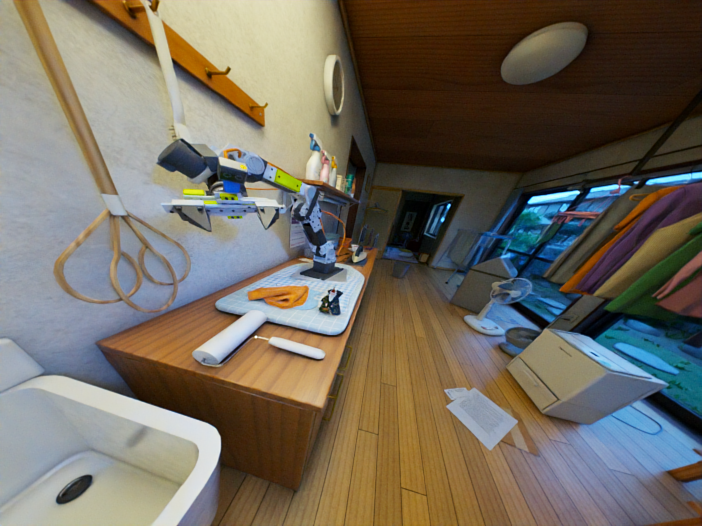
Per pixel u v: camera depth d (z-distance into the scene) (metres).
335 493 0.610
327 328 0.470
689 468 0.739
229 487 0.596
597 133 1.618
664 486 0.734
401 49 1.048
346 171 1.694
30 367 0.295
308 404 0.309
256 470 0.584
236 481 0.610
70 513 0.298
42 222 0.281
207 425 0.269
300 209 0.589
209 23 0.406
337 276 0.831
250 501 0.573
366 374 1.082
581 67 1.024
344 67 1.072
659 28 0.801
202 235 0.534
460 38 0.947
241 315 0.522
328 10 0.784
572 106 1.329
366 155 2.315
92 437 0.335
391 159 3.021
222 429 0.463
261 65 0.557
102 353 0.394
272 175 0.451
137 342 0.388
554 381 0.947
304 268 0.885
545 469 0.741
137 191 0.373
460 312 2.012
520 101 1.343
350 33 0.986
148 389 0.438
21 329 0.290
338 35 0.914
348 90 1.219
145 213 0.395
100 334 0.382
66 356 0.345
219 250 0.605
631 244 0.768
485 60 1.052
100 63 0.289
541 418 0.947
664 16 0.758
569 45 0.861
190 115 0.422
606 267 0.826
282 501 0.581
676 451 0.869
